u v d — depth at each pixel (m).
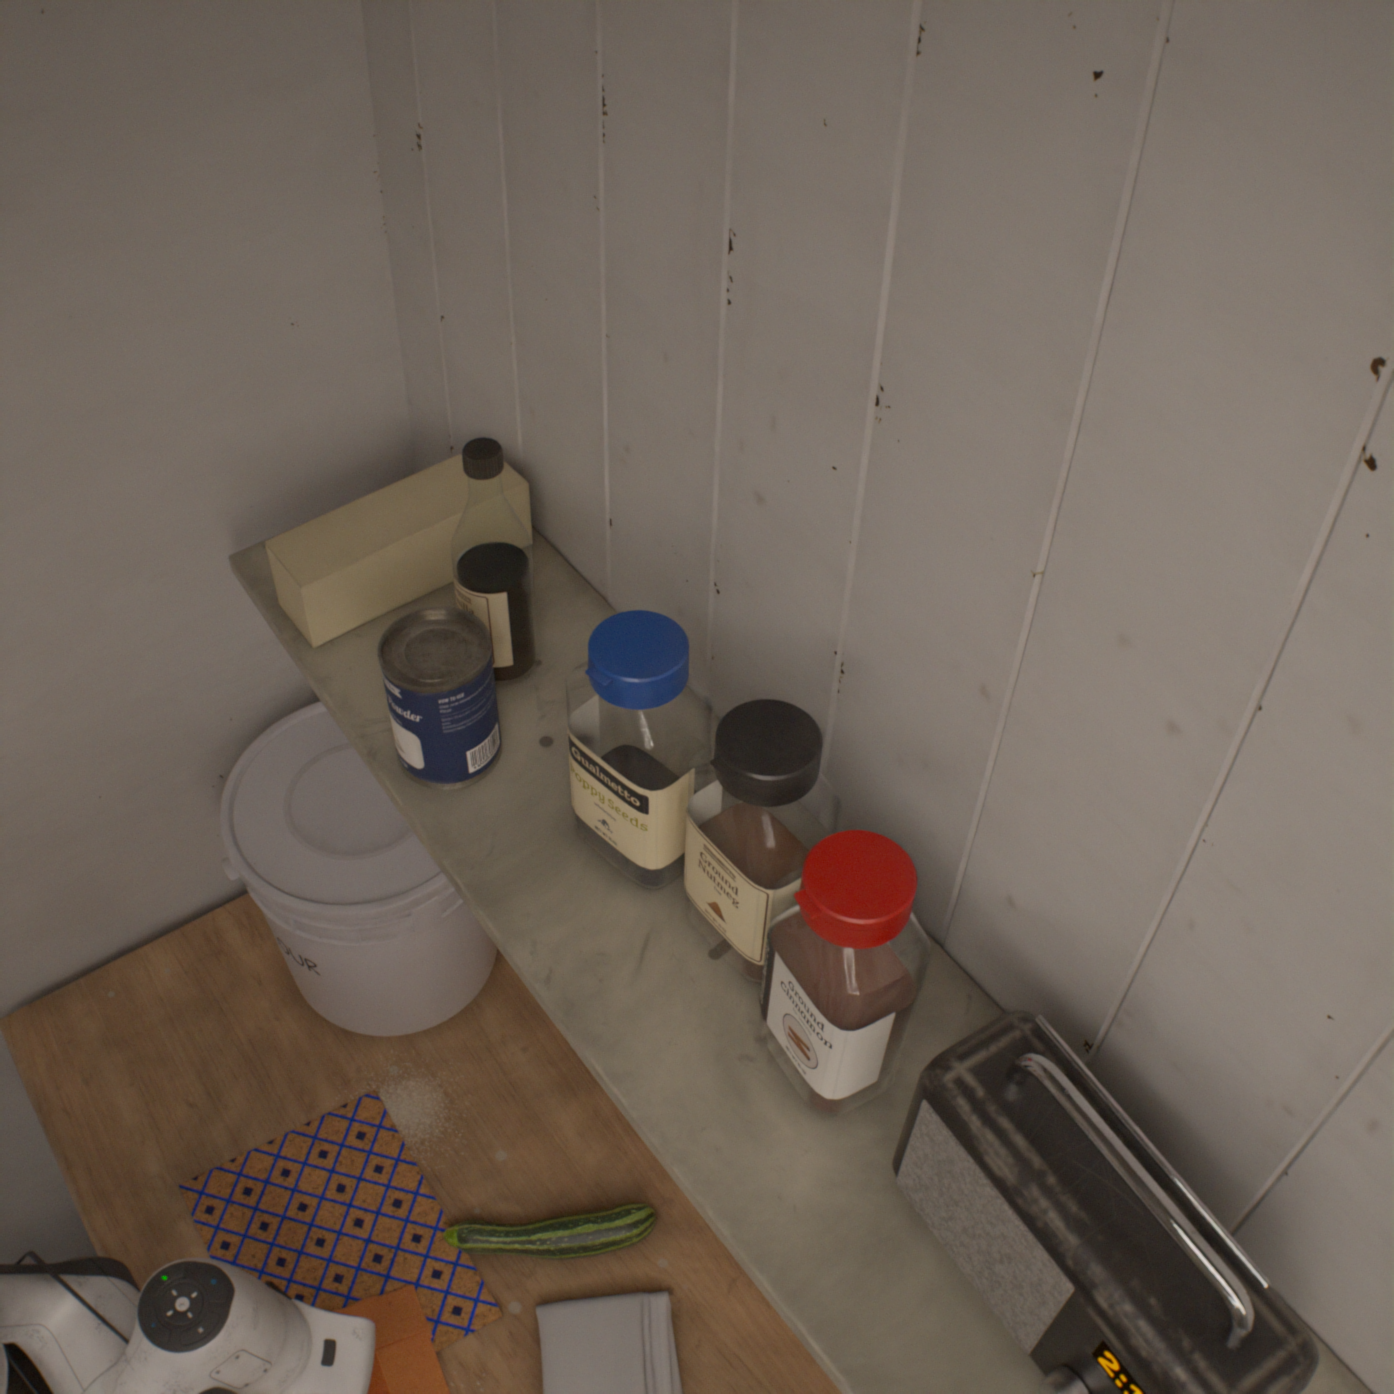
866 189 0.723
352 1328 1.052
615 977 0.969
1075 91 0.579
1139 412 0.633
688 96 0.815
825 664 0.968
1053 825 0.824
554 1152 1.486
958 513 0.778
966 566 0.793
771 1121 0.896
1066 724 0.775
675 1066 0.923
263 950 1.650
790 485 0.910
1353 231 0.497
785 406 0.876
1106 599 0.706
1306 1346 0.644
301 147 1.190
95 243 1.128
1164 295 0.590
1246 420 0.581
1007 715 0.821
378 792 1.471
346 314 1.331
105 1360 0.940
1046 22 0.574
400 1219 1.424
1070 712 0.768
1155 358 0.610
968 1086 0.746
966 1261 0.785
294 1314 1.034
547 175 0.998
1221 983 0.749
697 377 0.948
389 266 1.326
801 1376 1.322
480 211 1.114
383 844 1.425
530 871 1.028
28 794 1.444
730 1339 1.348
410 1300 1.358
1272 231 0.528
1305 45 0.478
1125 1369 0.664
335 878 1.395
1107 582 0.700
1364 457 0.537
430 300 1.279
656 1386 1.281
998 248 0.662
